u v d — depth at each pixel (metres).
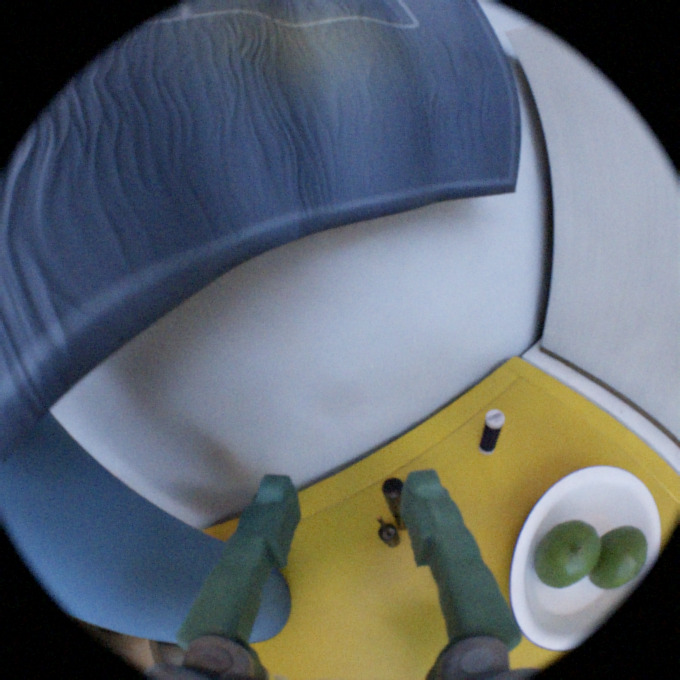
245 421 0.211
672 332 0.101
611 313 0.196
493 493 0.198
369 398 0.260
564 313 0.276
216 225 0.072
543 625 0.053
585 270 0.215
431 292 0.231
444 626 0.107
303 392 0.222
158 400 0.168
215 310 0.161
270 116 0.072
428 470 0.105
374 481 0.257
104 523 0.059
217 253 0.073
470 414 0.289
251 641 0.101
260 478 0.252
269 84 0.065
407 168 0.109
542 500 0.141
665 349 0.116
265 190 0.083
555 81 0.084
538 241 0.275
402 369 0.261
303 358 0.206
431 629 0.108
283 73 0.067
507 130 0.095
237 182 0.074
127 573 0.052
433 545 0.069
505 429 0.252
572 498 0.137
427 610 0.126
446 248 0.215
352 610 0.143
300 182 0.093
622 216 0.127
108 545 0.053
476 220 0.214
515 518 0.167
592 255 0.195
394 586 0.155
